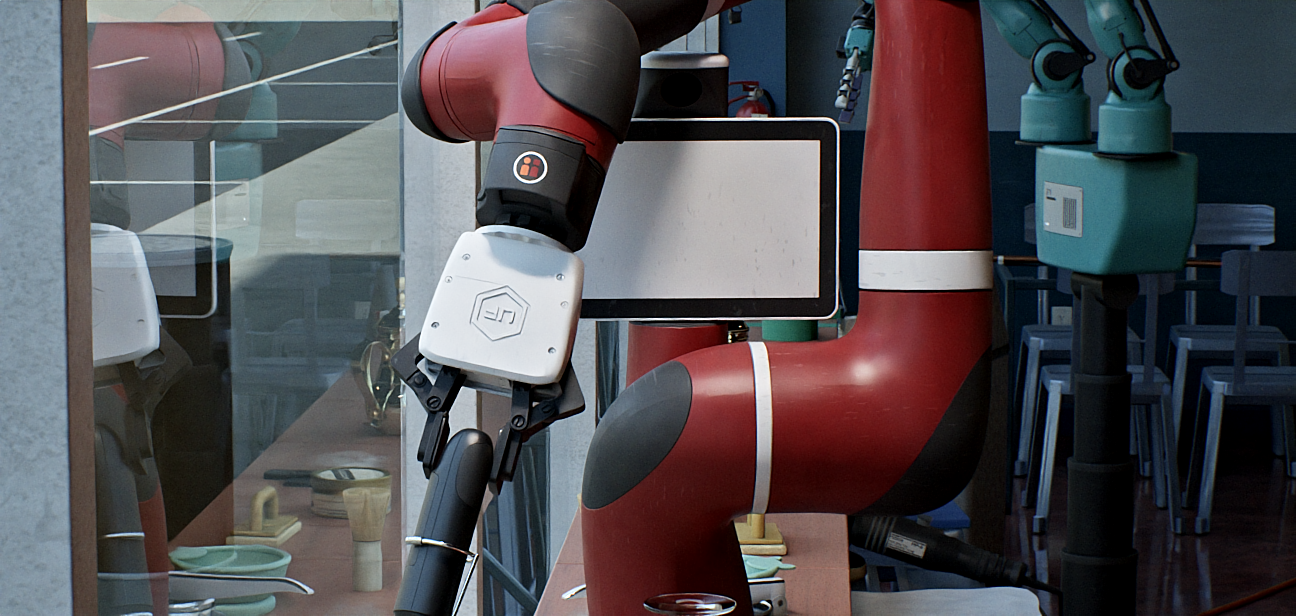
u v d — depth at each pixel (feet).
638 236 8.445
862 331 8.244
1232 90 36.006
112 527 28.994
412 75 7.681
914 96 8.135
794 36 36.539
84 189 4.695
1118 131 20.784
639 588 8.400
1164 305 36.372
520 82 7.366
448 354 7.141
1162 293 30.430
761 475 8.134
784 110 35.670
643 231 8.443
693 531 8.315
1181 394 33.901
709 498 8.198
